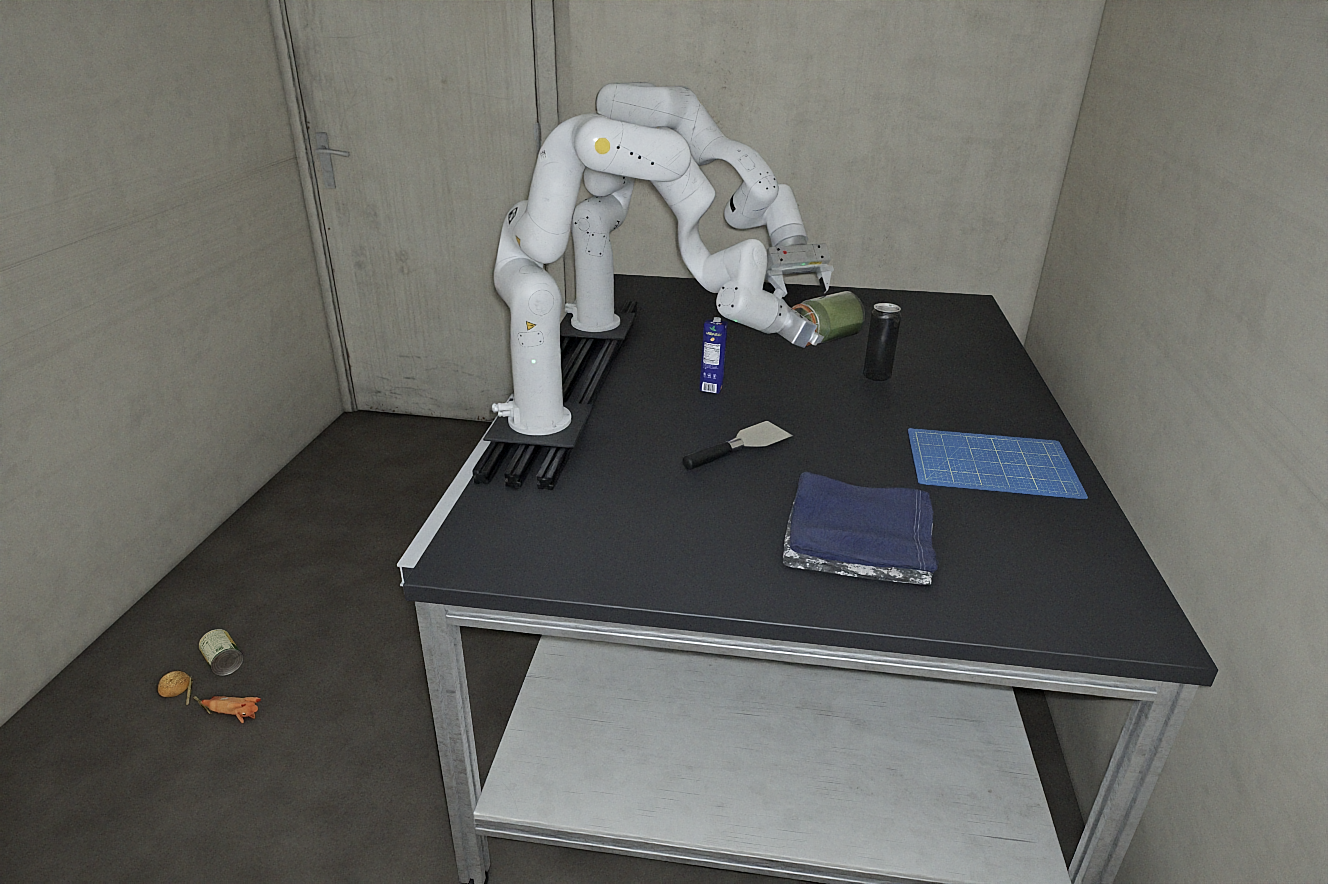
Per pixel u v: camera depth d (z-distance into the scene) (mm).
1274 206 1324
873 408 1861
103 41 2151
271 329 2959
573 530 1445
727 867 1542
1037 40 2269
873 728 1761
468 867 1674
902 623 1248
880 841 1533
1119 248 1947
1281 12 1357
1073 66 2283
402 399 3438
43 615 2133
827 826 1558
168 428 2507
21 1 1920
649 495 1544
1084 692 1236
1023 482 1593
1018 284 2579
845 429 1774
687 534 1439
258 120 2784
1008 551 1406
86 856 1749
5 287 1947
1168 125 1744
